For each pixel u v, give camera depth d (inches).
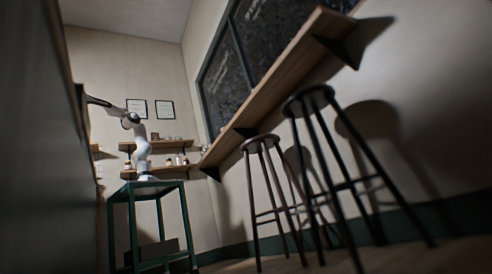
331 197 33.95
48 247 17.99
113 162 105.29
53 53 22.38
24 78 14.29
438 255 28.13
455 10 33.33
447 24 34.17
